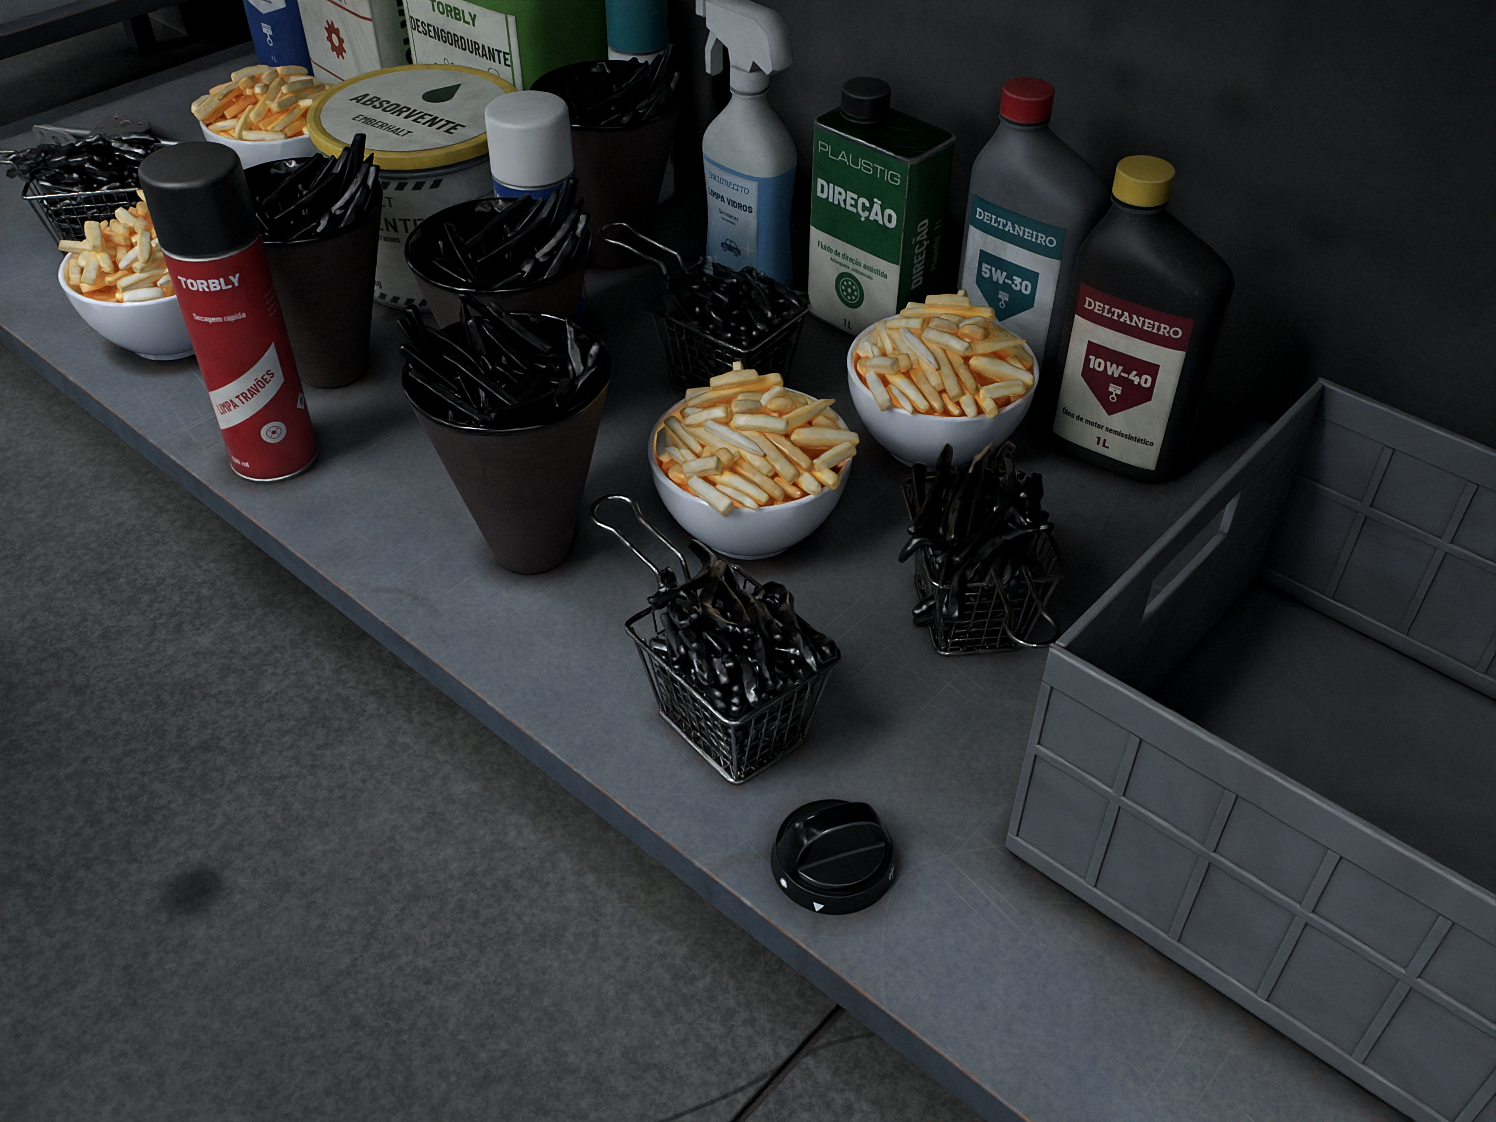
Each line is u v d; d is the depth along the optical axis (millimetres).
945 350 976
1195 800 640
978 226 1040
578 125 1092
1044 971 714
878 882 739
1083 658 686
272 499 990
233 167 861
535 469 836
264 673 1099
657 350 1131
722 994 894
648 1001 890
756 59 1047
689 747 823
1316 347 1055
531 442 813
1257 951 665
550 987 897
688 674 769
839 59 1225
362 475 1010
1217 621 888
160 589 1170
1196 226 1071
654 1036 872
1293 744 818
